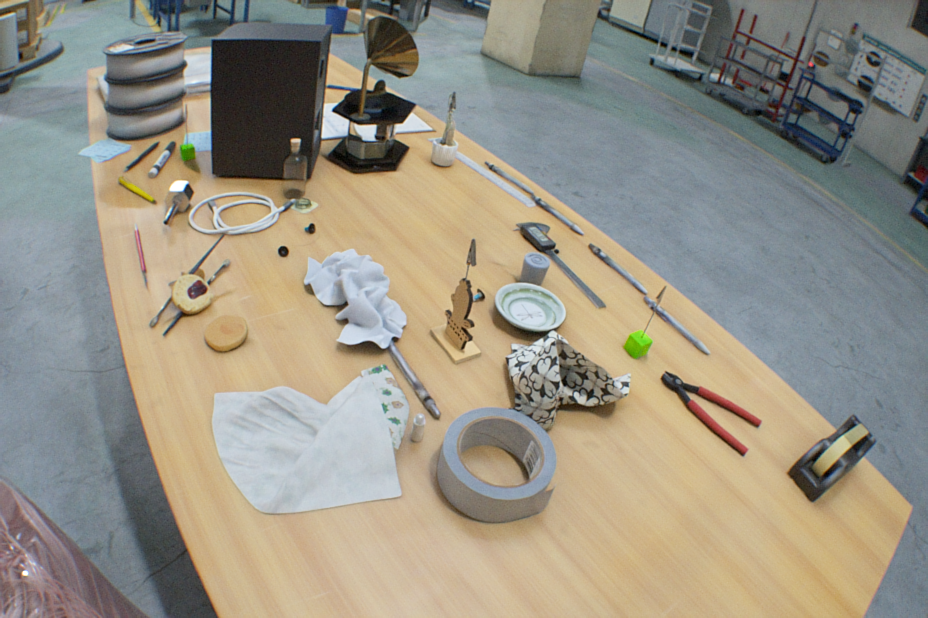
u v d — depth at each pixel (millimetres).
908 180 6570
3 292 1528
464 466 502
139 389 535
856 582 501
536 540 505
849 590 492
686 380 722
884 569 517
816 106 5419
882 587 1298
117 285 647
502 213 965
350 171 982
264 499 477
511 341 714
